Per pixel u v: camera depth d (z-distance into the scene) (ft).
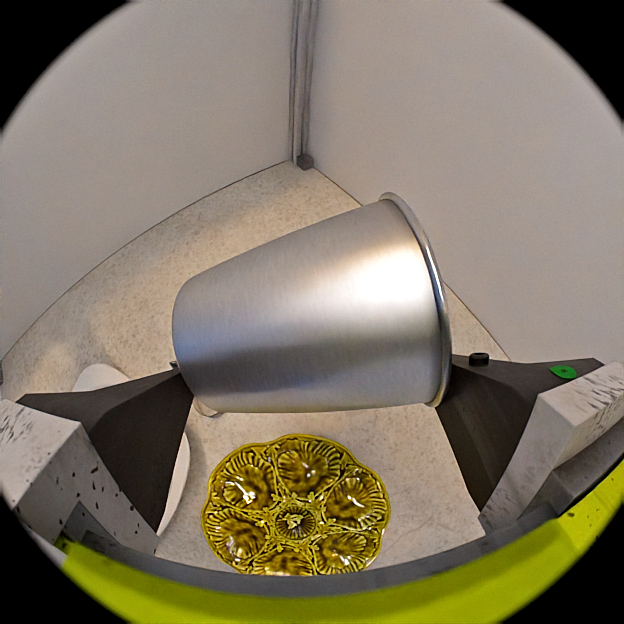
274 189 1.713
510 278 1.069
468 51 0.544
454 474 1.036
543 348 1.051
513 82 0.509
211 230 1.535
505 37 0.381
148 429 0.184
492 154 0.802
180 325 0.247
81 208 1.035
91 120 0.723
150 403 0.196
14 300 0.941
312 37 0.967
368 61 0.909
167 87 0.875
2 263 0.745
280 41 0.977
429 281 0.192
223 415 1.111
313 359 0.218
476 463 0.174
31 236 0.850
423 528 0.918
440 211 1.224
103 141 0.864
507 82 0.529
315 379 0.225
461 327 1.370
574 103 0.365
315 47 1.035
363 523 0.900
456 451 0.211
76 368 1.105
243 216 1.593
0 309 0.857
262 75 1.140
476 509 0.945
